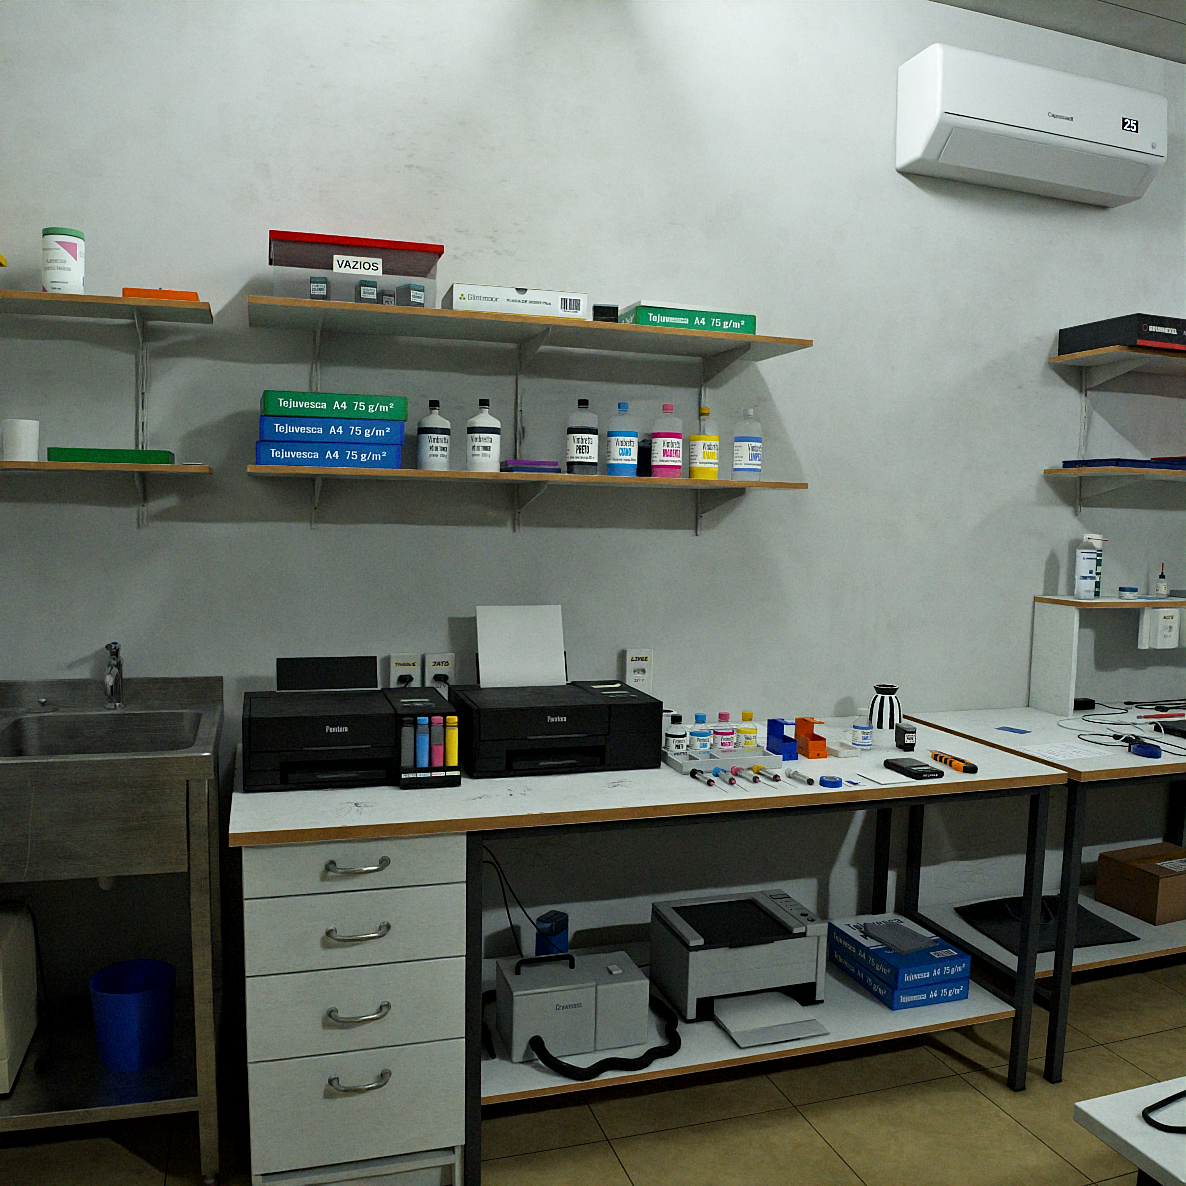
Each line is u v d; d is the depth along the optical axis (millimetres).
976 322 2922
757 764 2260
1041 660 3038
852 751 2397
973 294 2911
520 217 2496
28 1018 2073
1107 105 2765
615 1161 2088
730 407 2709
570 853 2679
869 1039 2238
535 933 2668
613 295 2585
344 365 2400
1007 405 2979
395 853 1853
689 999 2271
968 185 2877
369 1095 1876
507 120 2465
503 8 2437
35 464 2036
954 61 2604
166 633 2330
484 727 2125
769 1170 2064
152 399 2277
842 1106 2301
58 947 2312
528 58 2467
